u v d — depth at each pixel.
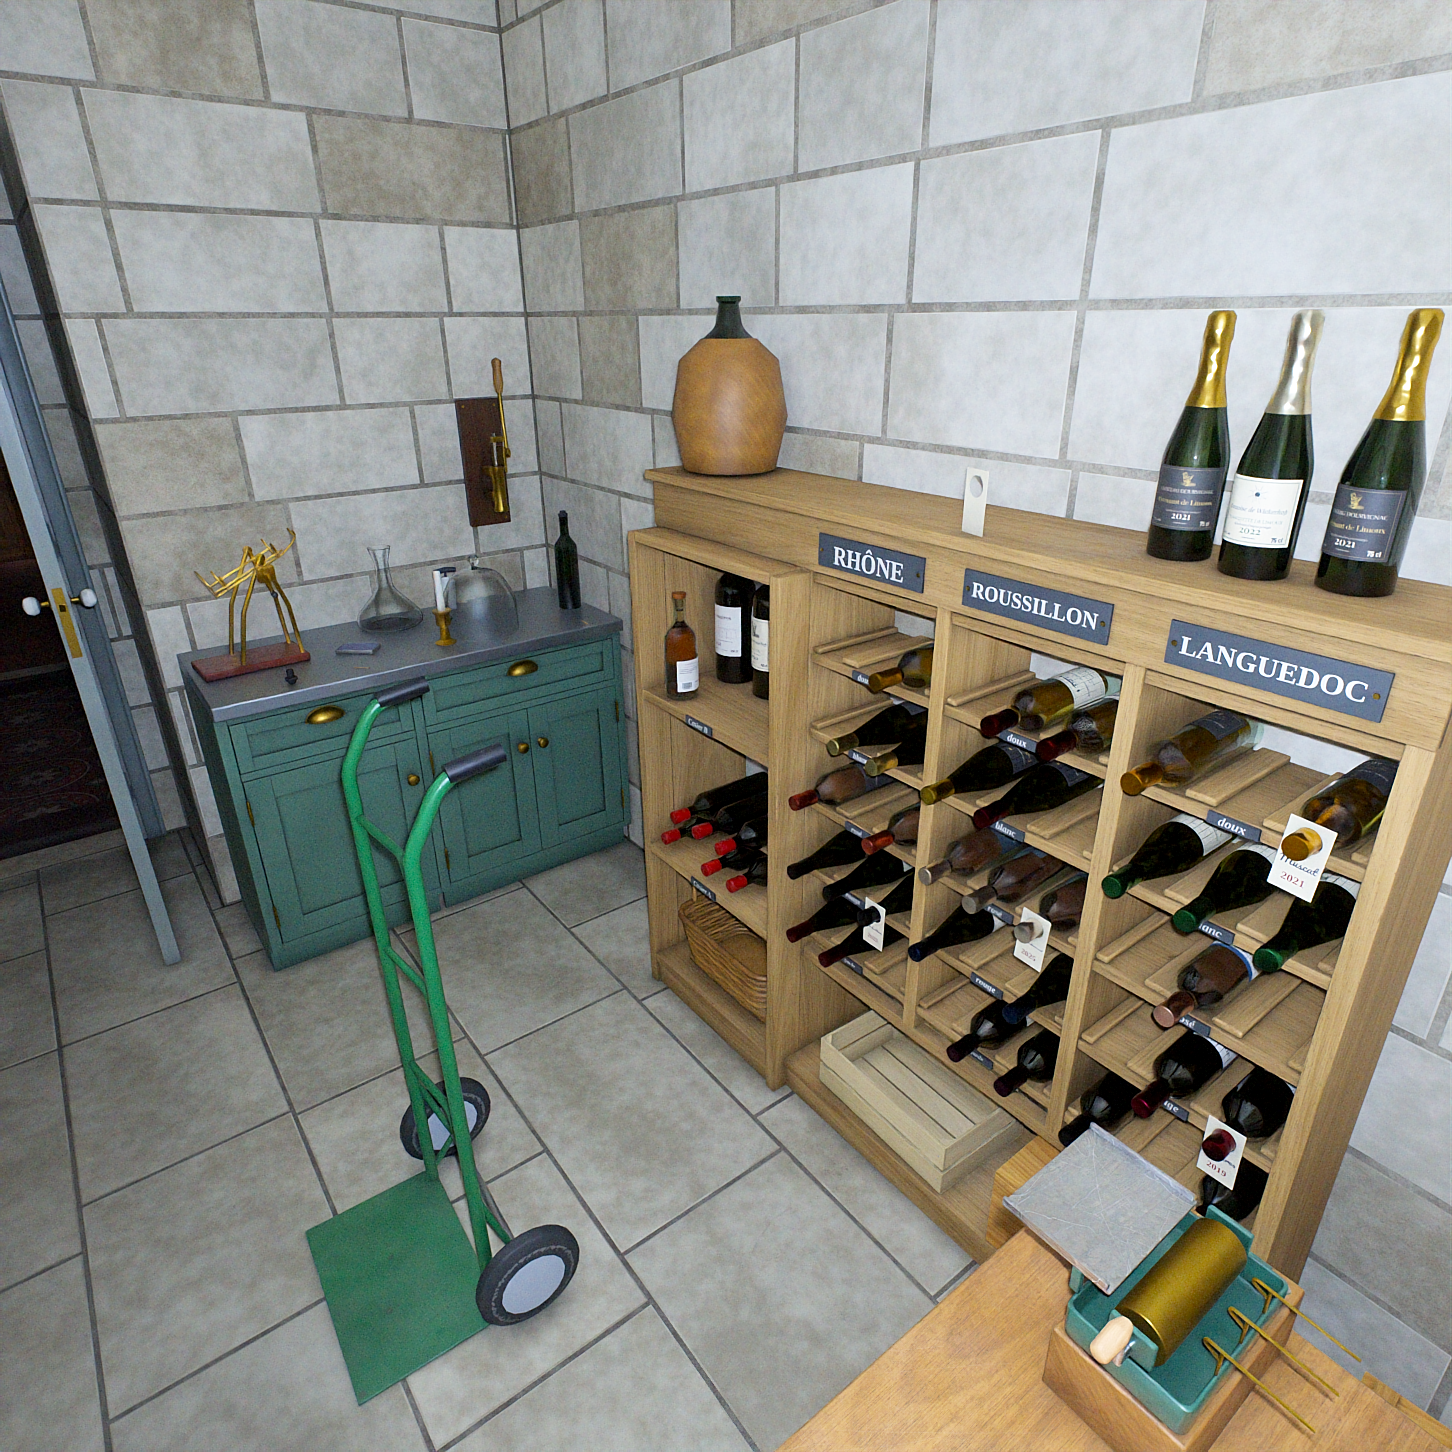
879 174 1.728
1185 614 1.196
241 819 2.412
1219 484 1.243
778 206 1.957
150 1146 2.106
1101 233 1.425
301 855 2.550
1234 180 1.262
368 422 2.773
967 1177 1.911
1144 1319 0.733
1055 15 1.398
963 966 1.713
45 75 2.115
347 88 2.475
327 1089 2.259
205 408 2.508
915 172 1.666
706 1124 2.154
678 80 2.106
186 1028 2.457
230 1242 1.885
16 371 2.726
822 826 2.032
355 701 2.498
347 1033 2.436
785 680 1.817
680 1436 1.553
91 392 2.348
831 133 1.794
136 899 3.008
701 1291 1.784
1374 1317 1.516
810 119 1.827
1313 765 1.373
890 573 1.590
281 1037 2.424
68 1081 2.288
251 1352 1.683
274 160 2.427
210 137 2.332
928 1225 1.910
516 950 2.752
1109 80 1.359
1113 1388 0.750
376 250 2.640
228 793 2.432
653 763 2.354
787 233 1.954
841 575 1.697
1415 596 1.121
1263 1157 1.317
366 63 2.484
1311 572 1.229
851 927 2.071
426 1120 1.944
